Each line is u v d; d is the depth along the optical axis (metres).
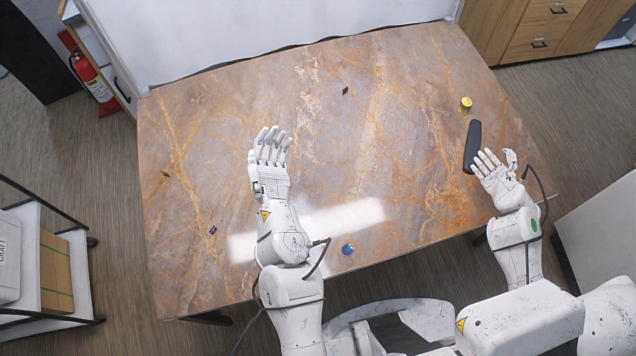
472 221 0.997
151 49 1.068
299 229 0.657
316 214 1.017
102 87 1.852
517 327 0.276
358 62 1.243
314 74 1.222
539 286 0.329
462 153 1.088
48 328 1.364
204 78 1.231
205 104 1.182
